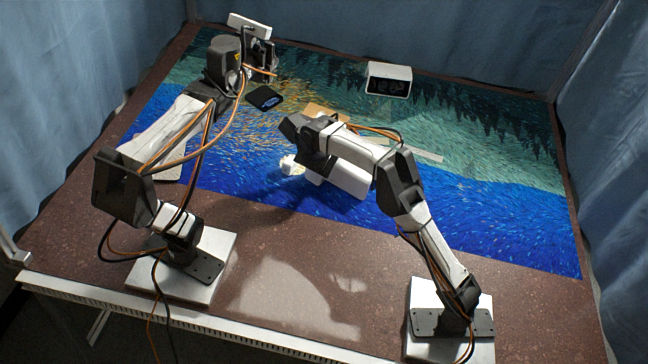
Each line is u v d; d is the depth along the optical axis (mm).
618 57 1434
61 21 1118
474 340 1034
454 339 1091
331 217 1301
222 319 1077
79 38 1218
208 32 1817
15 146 1080
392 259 1236
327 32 1802
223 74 914
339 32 1787
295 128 1146
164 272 1114
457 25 1672
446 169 1480
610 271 1224
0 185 1058
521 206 1415
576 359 1116
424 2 1641
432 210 1362
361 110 1620
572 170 1526
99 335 1611
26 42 1043
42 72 1117
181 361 1789
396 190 968
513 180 1484
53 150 1204
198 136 1444
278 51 1791
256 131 1490
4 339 1768
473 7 1625
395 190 966
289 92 1637
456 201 1396
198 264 1127
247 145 1444
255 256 1192
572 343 1141
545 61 1724
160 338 1836
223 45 902
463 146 1561
